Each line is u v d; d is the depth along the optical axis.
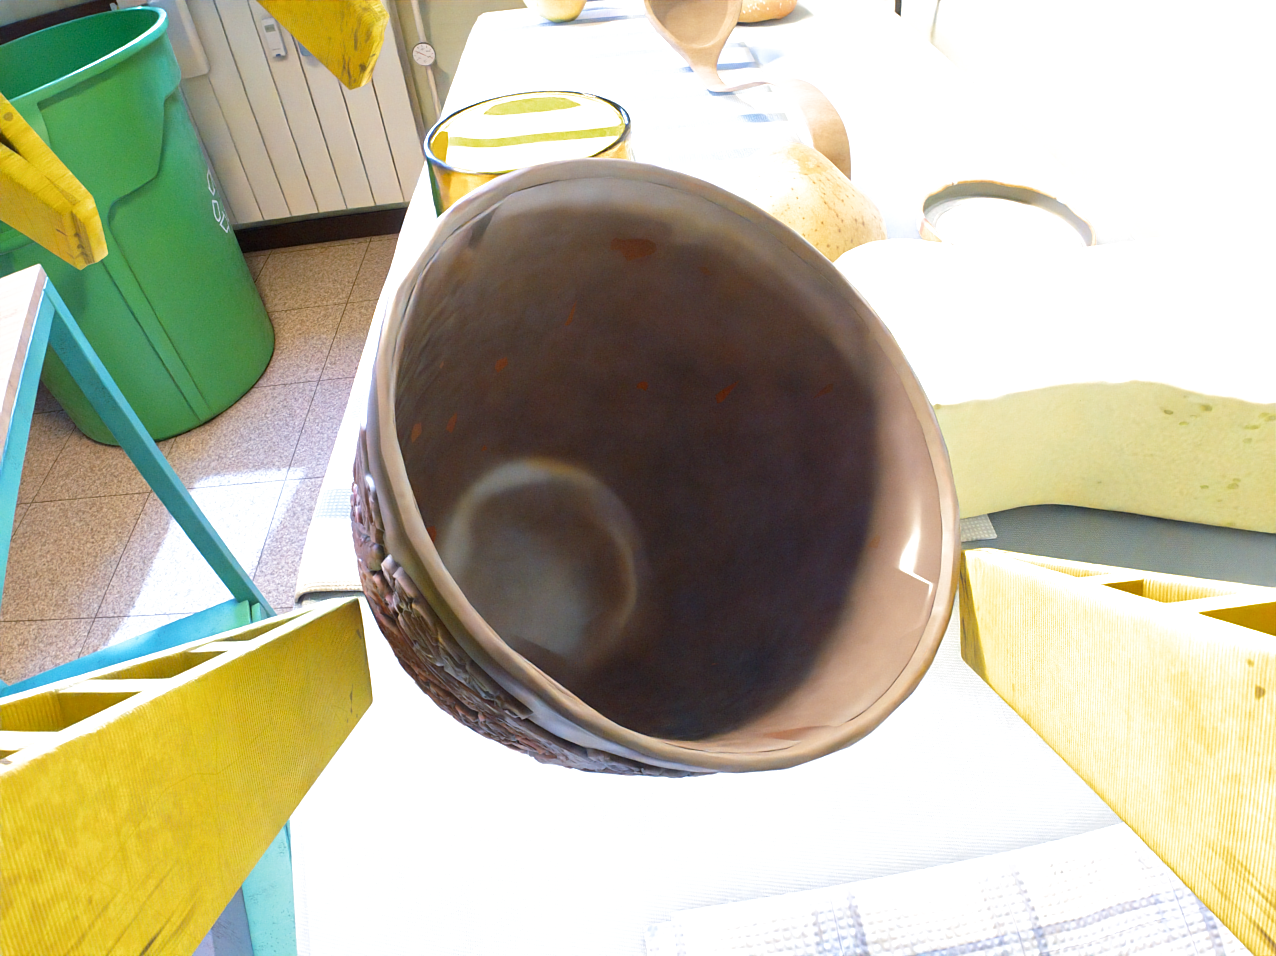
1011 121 0.453
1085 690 0.067
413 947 0.167
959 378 0.204
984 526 0.239
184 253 1.428
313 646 0.083
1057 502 0.237
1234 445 0.207
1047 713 0.074
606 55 0.568
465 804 0.190
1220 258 0.242
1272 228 0.309
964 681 0.205
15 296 0.674
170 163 1.343
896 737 0.195
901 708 0.201
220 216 1.540
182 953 0.052
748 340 0.118
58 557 1.395
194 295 1.480
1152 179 0.389
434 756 0.200
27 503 1.506
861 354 0.108
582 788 0.192
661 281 0.114
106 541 1.417
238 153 1.857
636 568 0.140
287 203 1.975
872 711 0.078
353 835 0.186
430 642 0.073
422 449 0.118
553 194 0.092
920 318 0.223
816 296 0.109
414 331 0.082
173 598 1.313
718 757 0.067
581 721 0.064
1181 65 0.350
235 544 1.393
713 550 0.134
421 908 0.173
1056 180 0.398
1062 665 0.071
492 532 0.131
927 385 0.203
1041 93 0.489
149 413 1.542
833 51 0.552
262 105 1.742
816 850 0.177
